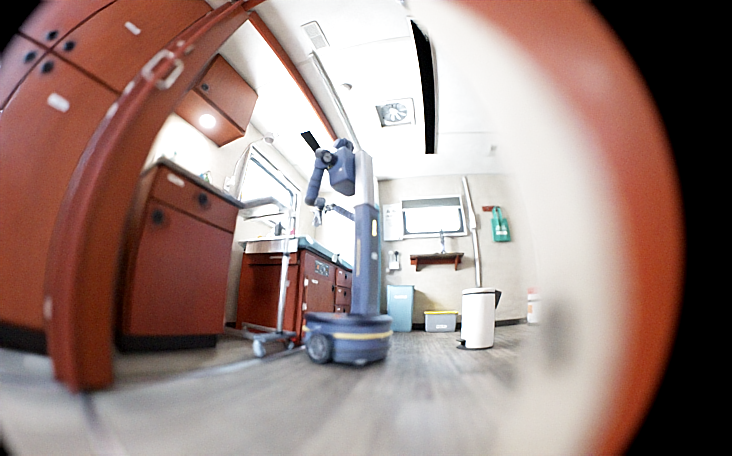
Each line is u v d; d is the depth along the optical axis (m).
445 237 2.562
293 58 1.316
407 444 0.324
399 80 1.427
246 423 0.404
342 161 1.363
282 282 1.252
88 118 0.345
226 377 0.688
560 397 0.069
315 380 0.782
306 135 2.097
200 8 0.588
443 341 1.551
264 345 1.343
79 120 0.314
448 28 0.206
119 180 0.402
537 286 0.156
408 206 2.843
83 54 0.199
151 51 0.473
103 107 0.386
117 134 0.346
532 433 0.083
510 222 2.168
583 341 0.064
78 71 0.222
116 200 0.401
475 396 0.486
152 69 0.436
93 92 0.323
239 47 1.066
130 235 0.706
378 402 0.572
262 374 0.791
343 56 1.274
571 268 0.095
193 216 0.936
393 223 2.868
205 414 0.399
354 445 0.344
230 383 0.640
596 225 0.061
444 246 2.438
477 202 2.443
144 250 0.692
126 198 0.430
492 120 0.215
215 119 1.275
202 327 0.937
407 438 0.348
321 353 1.031
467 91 1.311
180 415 0.357
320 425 0.436
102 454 0.111
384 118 2.119
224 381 0.646
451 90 1.368
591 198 0.063
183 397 0.451
